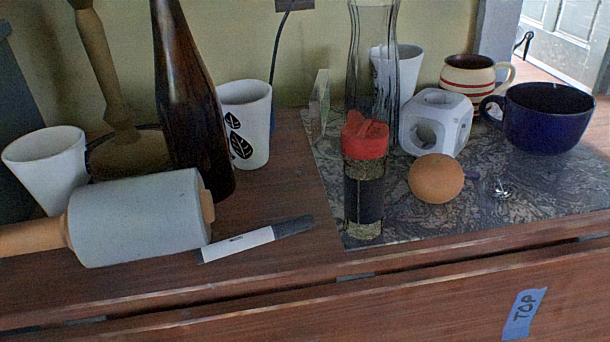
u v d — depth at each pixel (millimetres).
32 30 695
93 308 409
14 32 692
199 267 438
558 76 2603
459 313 473
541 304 491
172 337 418
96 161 604
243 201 529
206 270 434
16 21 684
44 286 428
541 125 520
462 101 541
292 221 464
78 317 413
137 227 405
